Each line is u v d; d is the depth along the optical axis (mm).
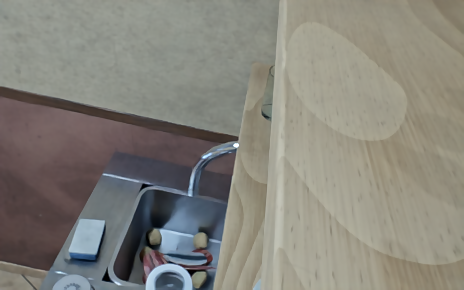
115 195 1062
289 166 166
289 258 130
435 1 398
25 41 999
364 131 195
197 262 1087
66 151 1230
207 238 1158
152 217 1169
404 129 203
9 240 1611
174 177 1149
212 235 1188
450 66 276
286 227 140
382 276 130
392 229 147
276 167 170
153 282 698
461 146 199
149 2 887
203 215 1141
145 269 1042
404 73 255
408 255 139
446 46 305
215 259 1148
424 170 179
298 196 153
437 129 208
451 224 155
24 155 1270
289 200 150
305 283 124
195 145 1138
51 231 1526
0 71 1070
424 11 366
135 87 1041
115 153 1186
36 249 1626
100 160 1234
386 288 127
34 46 1004
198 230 1183
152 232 1137
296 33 277
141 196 1074
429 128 207
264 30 891
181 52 956
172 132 1113
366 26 310
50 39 985
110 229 976
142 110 1086
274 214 149
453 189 171
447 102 233
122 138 1161
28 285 1744
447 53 294
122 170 1137
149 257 1063
